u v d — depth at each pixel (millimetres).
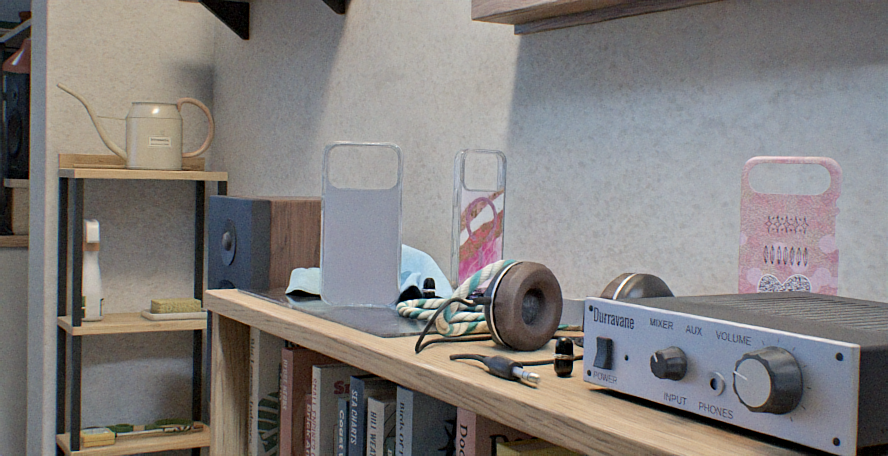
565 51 1269
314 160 1907
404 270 1254
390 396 1013
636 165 1158
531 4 1198
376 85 1697
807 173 958
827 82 940
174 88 2352
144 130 2152
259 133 2144
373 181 1704
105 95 2281
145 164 2154
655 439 597
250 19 2191
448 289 1200
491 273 903
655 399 671
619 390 701
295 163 1982
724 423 641
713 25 1060
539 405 683
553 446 839
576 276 1249
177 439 2205
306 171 1937
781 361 572
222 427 1262
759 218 897
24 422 2879
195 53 2372
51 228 2238
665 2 1102
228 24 2172
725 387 619
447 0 1507
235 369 1267
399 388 951
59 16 2229
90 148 2270
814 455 571
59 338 2216
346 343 930
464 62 1467
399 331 953
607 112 1201
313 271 1224
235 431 1270
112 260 2302
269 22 2099
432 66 1543
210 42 2388
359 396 1010
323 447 1101
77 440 2098
